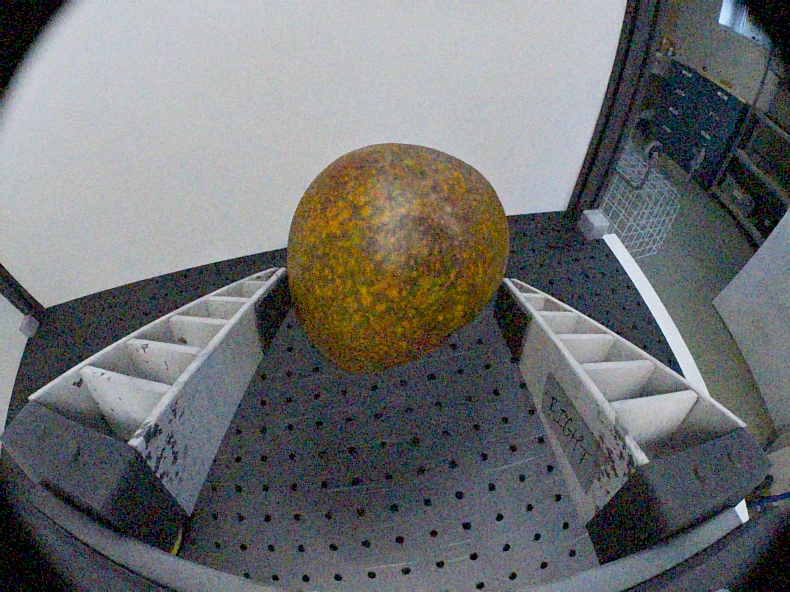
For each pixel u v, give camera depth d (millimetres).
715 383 1007
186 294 333
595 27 198
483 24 201
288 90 225
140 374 60
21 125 132
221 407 62
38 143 158
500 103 266
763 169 1300
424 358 280
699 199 1858
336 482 218
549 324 86
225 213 310
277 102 231
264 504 205
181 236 317
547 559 172
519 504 202
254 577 167
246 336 76
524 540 184
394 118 266
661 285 1355
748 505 572
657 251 1500
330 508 206
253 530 191
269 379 271
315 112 247
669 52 1828
